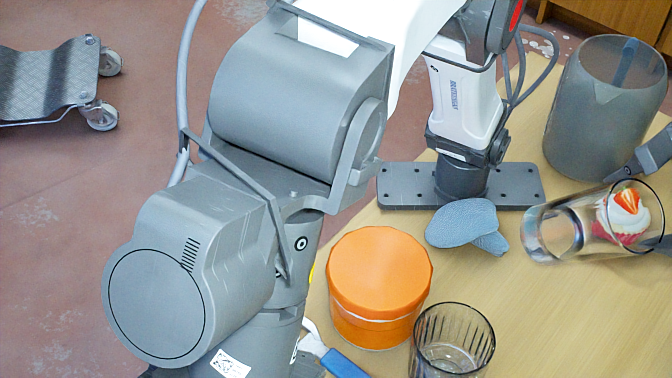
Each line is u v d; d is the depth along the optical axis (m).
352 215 1.907
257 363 0.384
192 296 0.300
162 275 0.303
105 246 1.828
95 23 2.408
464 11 0.489
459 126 0.728
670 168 0.938
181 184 0.322
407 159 2.040
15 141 2.055
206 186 0.328
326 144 0.332
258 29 0.361
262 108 0.341
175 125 2.109
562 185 0.916
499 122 0.776
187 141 0.372
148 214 0.301
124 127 2.099
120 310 0.317
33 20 2.411
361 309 0.698
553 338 0.776
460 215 0.842
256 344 0.379
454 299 0.805
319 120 0.331
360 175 0.344
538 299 0.807
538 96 1.022
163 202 0.304
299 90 0.336
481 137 0.743
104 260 1.800
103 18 2.426
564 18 2.450
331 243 0.851
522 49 0.647
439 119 0.741
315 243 0.379
